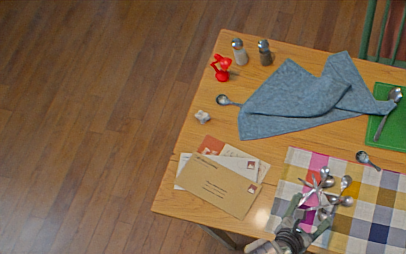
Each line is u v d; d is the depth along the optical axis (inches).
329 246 38.68
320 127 42.57
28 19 82.11
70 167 72.37
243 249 68.01
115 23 81.91
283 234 33.01
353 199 40.12
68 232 68.78
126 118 75.38
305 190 40.38
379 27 81.93
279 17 82.56
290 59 44.89
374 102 42.22
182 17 82.44
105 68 78.66
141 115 75.59
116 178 71.77
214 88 43.94
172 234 68.74
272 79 44.13
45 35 80.94
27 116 75.43
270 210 39.79
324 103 41.83
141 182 71.56
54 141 73.90
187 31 81.39
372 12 50.46
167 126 74.92
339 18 82.56
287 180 40.70
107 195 70.80
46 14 82.51
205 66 78.91
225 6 83.33
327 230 39.15
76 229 68.94
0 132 74.41
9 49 79.90
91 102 76.38
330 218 37.59
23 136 74.18
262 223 39.38
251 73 44.54
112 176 71.88
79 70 78.50
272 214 39.61
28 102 76.32
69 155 73.07
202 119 41.95
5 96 76.69
